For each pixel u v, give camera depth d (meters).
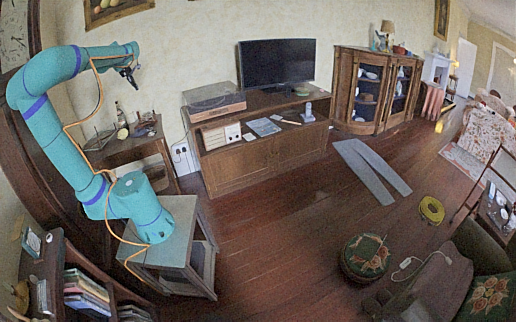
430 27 2.673
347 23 1.926
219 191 1.768
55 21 0.636
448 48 3.521
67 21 0.721
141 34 1.171
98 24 0.893
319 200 1.721
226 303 1.042
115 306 0.534
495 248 0.468
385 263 1.033
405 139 2.465
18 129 0.312
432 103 2.805
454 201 1.496
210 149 1.552
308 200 1.729
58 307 0.207
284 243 1.407
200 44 1.457
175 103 1.637
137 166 1.746
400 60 1.912
